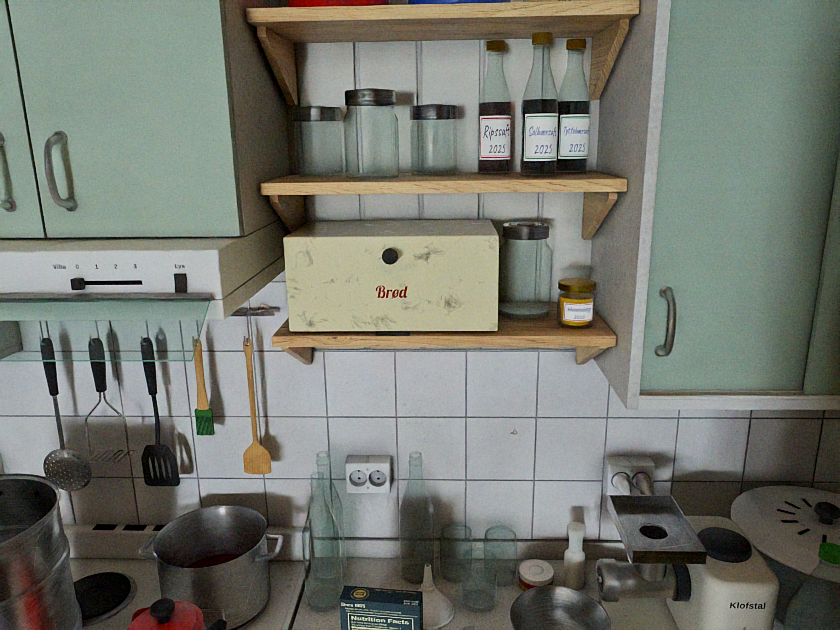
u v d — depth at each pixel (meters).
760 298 1.025
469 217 1.303
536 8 0.976
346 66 1.236
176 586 1.232
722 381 1.064
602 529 1.467
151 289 0.906
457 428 1.414
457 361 1.374
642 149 0.965
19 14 0.911
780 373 1.057
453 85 1.238
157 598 1.377
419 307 1.115
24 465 1.478
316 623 1.300
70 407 1.435
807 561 1.131
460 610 1.330
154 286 0.905
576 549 1.362
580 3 0.972
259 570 1.298
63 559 1.086
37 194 0.979
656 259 1.015
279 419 1.424
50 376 1.346
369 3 1.035
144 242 0.958
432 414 1.408
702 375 1.062
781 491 1.343
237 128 0.966
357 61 1.236
